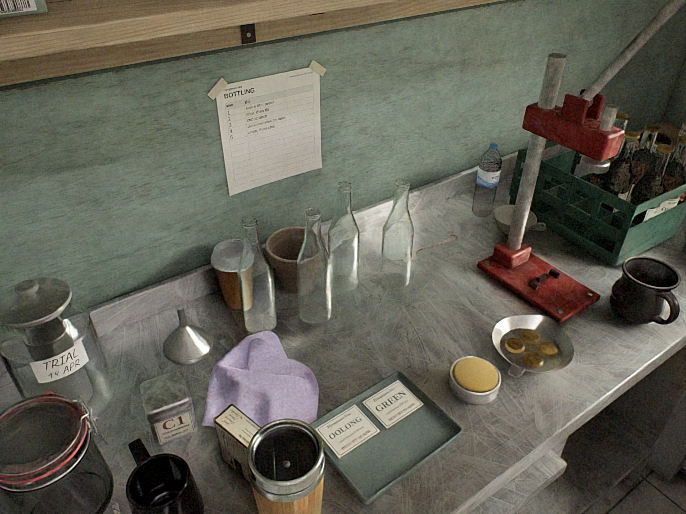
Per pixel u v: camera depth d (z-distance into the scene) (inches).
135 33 21.66
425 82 44.97
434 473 29.83
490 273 43.64
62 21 20.88
